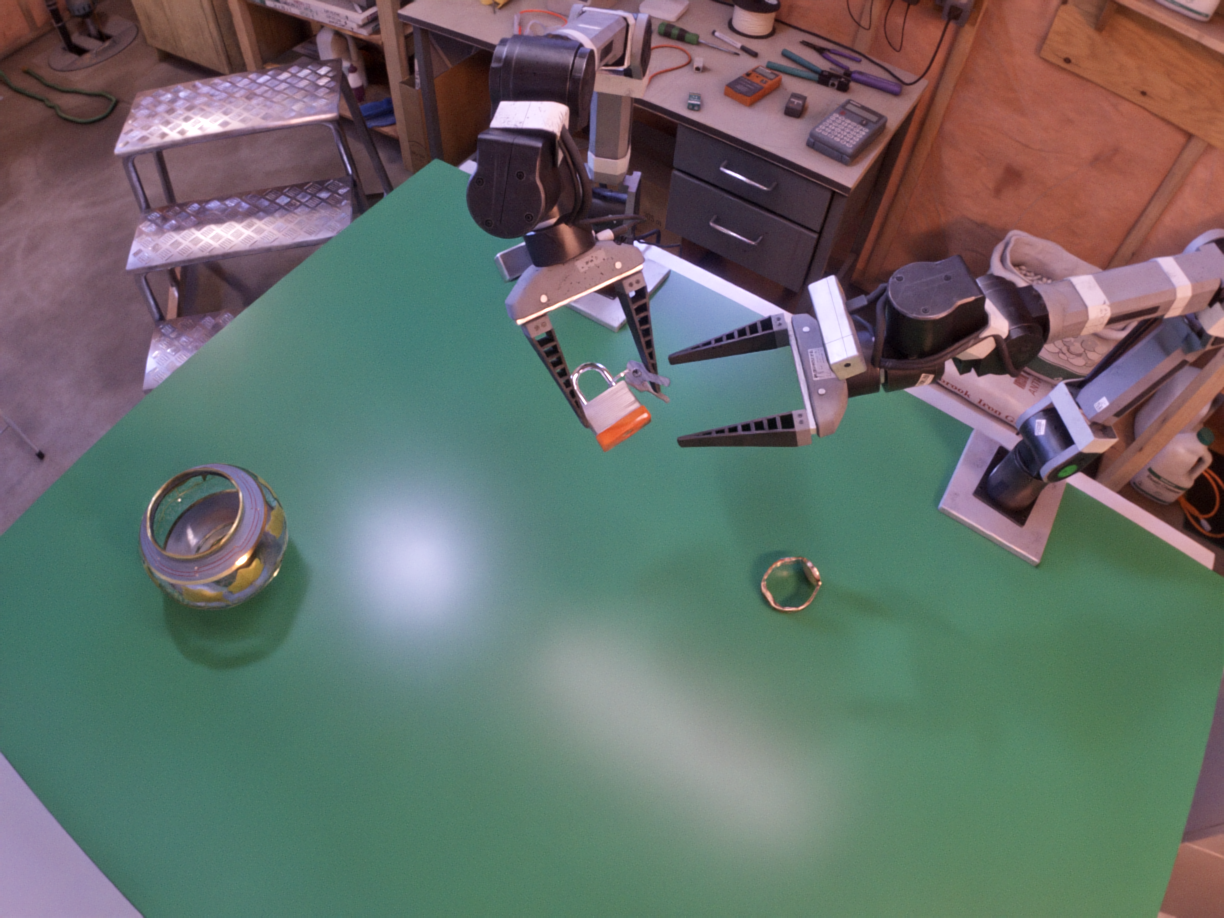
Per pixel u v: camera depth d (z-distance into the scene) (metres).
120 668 0.815
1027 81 1.646
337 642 0.851
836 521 0.960
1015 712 0.831
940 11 1.626
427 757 0.789
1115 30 1.411
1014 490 0.923
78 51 3.315
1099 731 0.817
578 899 0.719
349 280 1.148
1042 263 1.777
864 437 1.030
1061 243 1.884
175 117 1.835
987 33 1.621
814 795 0.781
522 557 0.918
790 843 0.754
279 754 0.780
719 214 1.774
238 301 2.285
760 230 1.738
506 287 1.149
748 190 1.675
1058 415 0.856
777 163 1.564
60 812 0.721
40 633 0.829
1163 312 0.632
